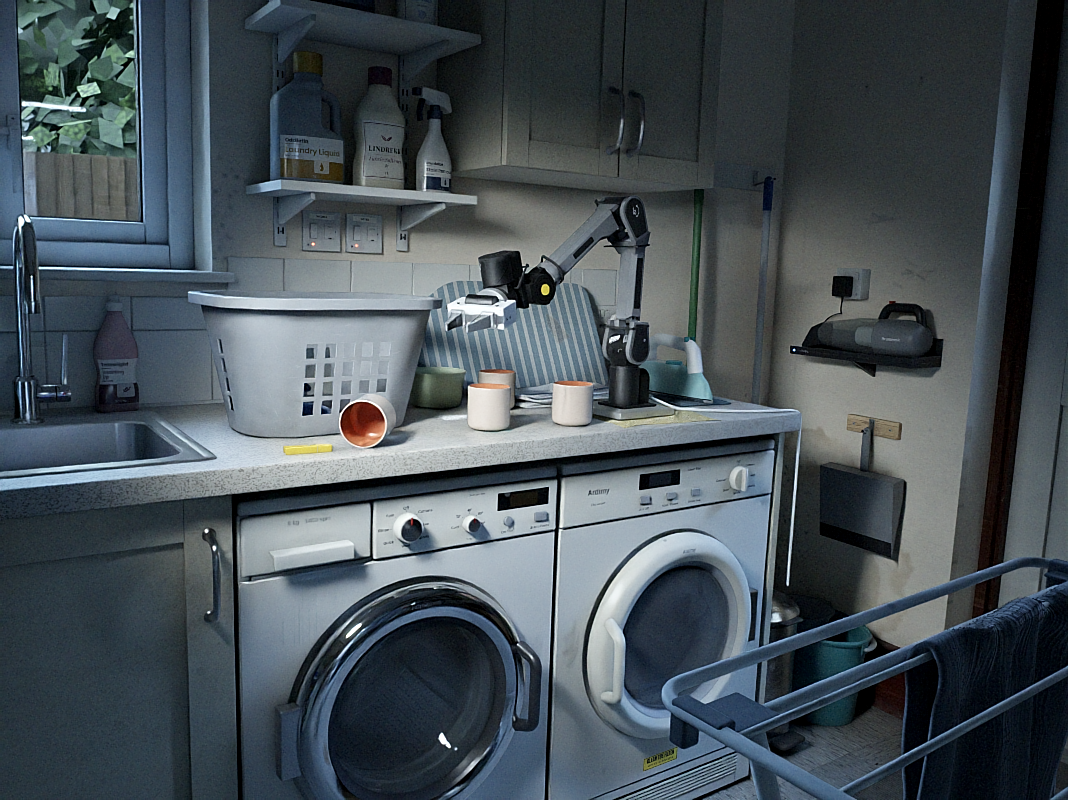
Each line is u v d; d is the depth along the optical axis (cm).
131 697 130.1
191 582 132.0
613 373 188.4
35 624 121.5
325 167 177.0
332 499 143.3
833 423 265.5
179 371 181.6
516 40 180.9
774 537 207.3
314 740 142.4
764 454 201.1
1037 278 232.7
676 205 252.6
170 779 135.1
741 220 268.1
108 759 129.4
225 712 137.8
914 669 71.7
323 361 151.1
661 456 183.3
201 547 132.2
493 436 160.5
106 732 128.8
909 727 72.7
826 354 250.0
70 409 170.7
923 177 237.3
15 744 122.0
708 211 260.0
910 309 233.8
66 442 156.2
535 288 167.3
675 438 179.1
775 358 282.4
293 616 142.5
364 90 196.4
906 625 248.7
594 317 239.2
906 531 247.3
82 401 172.1
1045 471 233.7
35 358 166.5
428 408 188.9
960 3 226.0
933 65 233.1
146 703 131.5
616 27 194.5
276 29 179.6
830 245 262.9
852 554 262.4
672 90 206.9
